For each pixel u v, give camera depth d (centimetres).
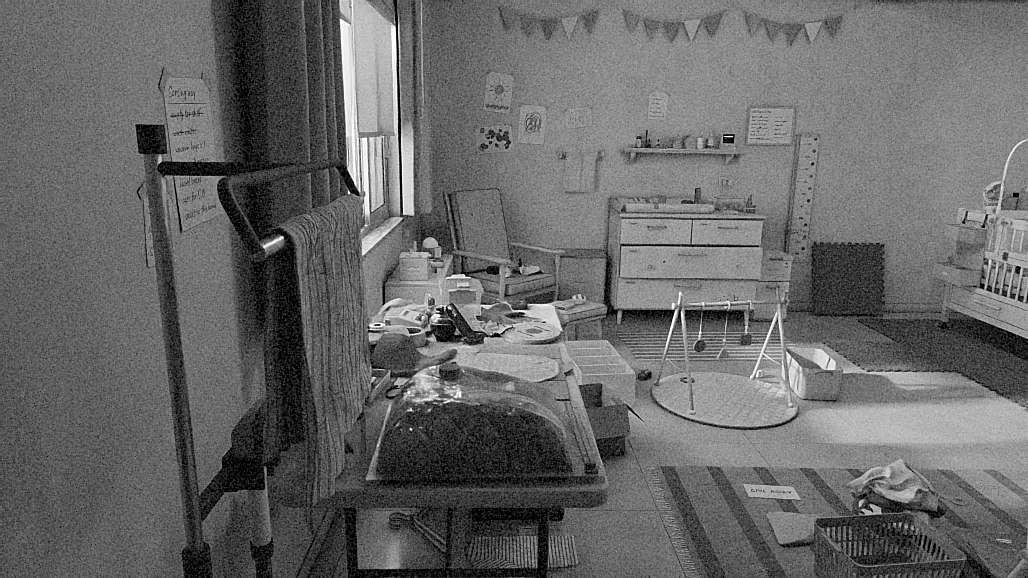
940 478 298.6
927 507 246.0
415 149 426.1
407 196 426.3
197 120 143.0
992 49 535.2
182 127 136.2
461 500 140.1
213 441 152.7
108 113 110.6
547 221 557.3
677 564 237.1
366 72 332.8
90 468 106.6
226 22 158.0
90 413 106.5
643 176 550.9
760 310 543.1
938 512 248.0
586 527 258.4
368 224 376.7
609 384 382.3
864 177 556.0
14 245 89.4
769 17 525.2
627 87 534.3
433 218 554.2
